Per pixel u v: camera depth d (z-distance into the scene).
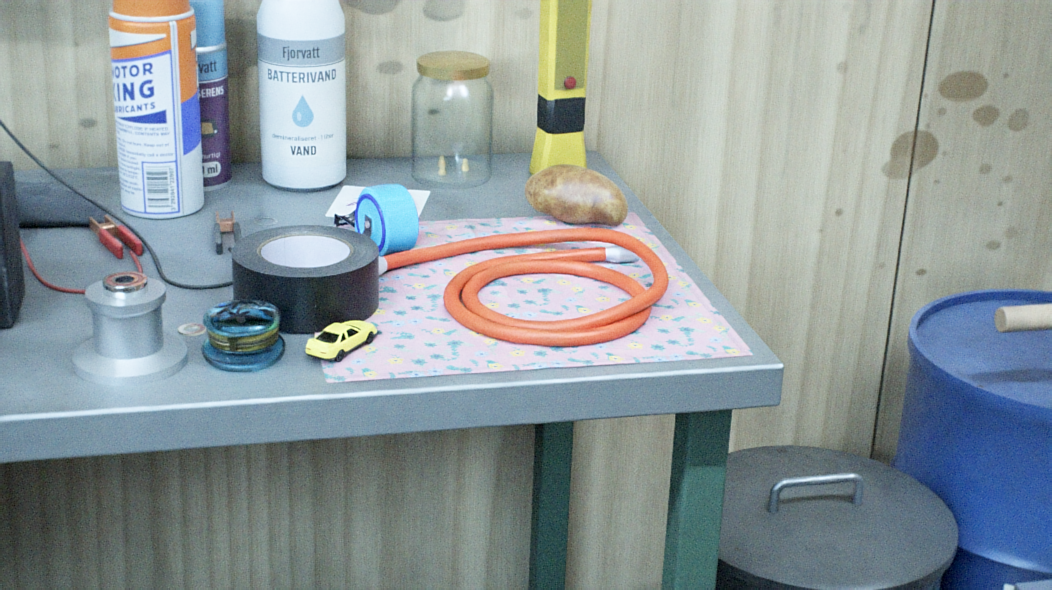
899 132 1.922
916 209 1.969
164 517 1.901
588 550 2.059
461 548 2.013
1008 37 1.904
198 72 1.596
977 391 1.727
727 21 1.815
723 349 1.318
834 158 1.915
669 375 1.276
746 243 1.934
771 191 1.914
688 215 1.901
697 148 1.869
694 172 1.880
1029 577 1.768
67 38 1.655
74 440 1.180
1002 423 1.723
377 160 1.765
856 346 2.029
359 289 1.327
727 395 1.295
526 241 1.512
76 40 1.658
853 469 1.813
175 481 1.885
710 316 1.383
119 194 1.627
